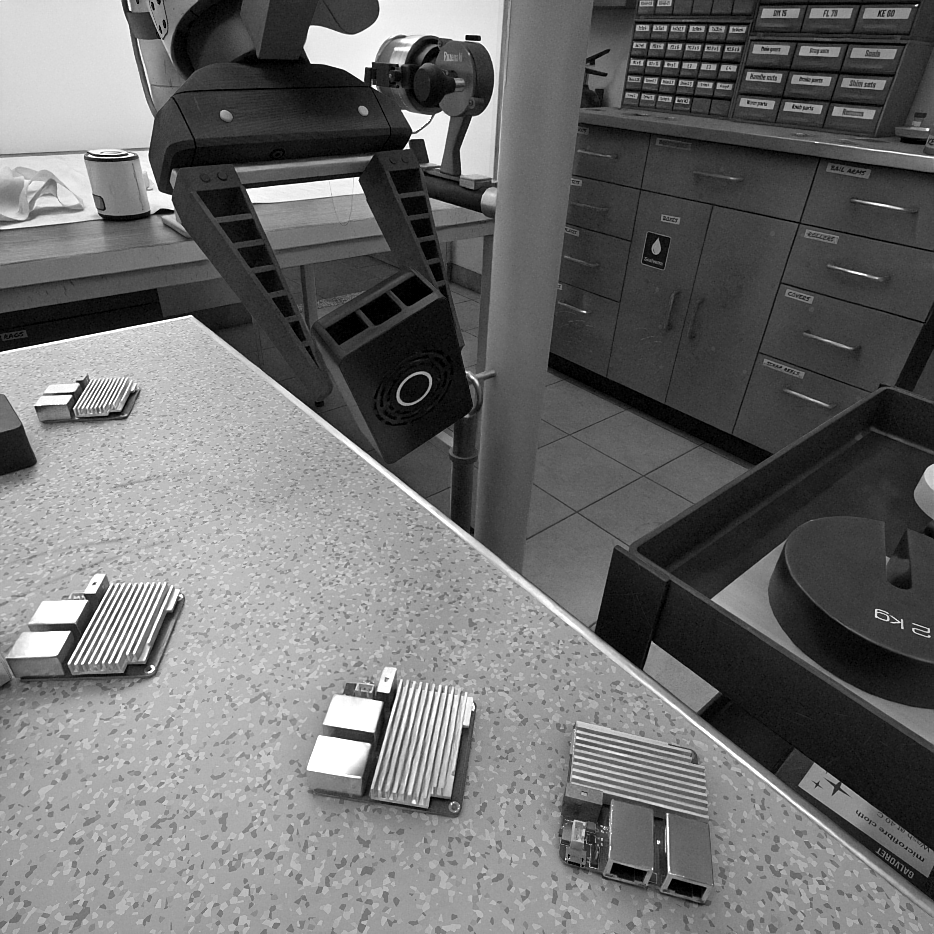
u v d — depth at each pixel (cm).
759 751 65.8
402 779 25.9
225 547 38.0
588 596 148.7
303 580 36.0
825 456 51.0
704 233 180.2
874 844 55.2
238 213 31.4
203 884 22.9
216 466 45.1
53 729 27.8
